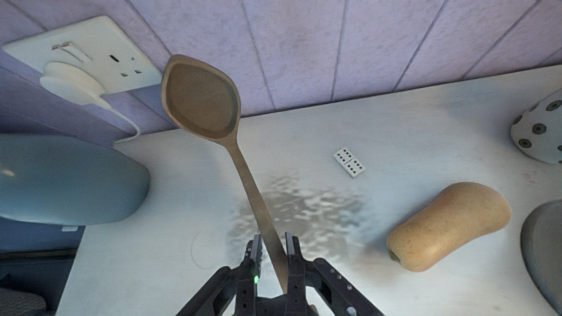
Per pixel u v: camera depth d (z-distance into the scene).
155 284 0.256
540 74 0.274
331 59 0.249
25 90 0.263
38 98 0.279
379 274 0.215
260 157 0.304
